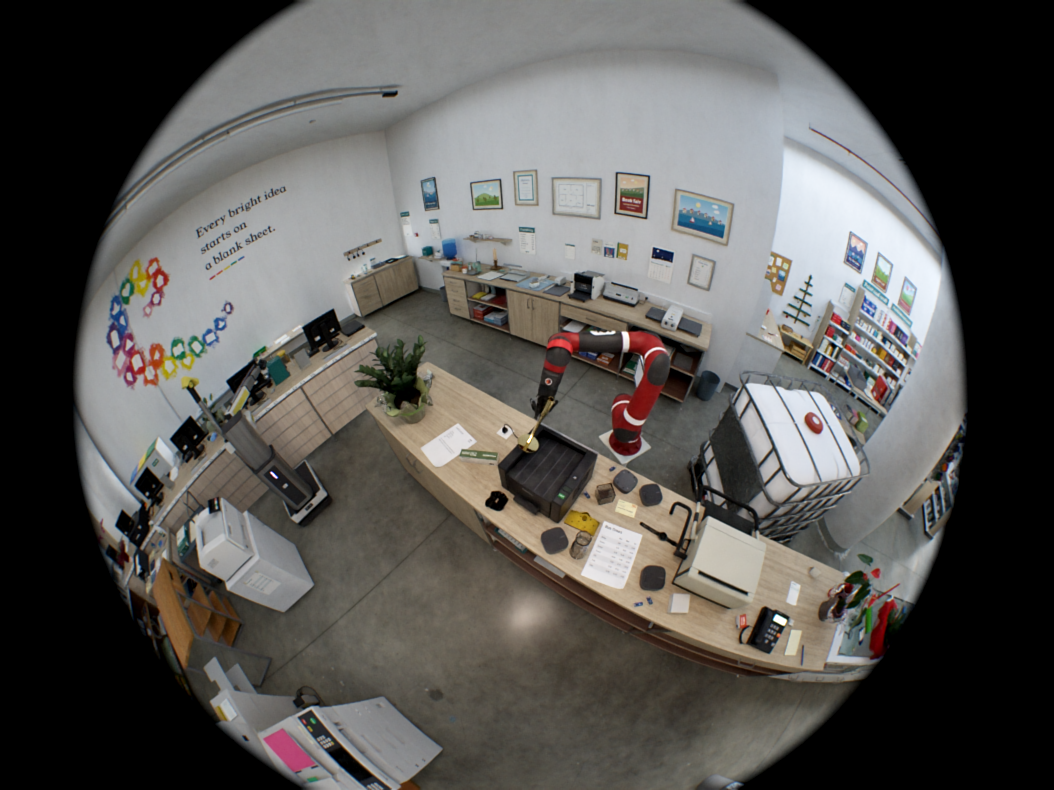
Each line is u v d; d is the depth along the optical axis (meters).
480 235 4.117
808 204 2.098
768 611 0.633
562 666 1.269
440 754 0.638
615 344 1.087
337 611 1.480
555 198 3.098
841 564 1.034
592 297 3.178
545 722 0.918
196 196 1.363
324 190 3.633
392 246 5.594
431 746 0.647
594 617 1.534
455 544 2.040
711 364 3.044
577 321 3.575
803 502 1.024
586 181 2.704
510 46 1.335
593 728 0.831
